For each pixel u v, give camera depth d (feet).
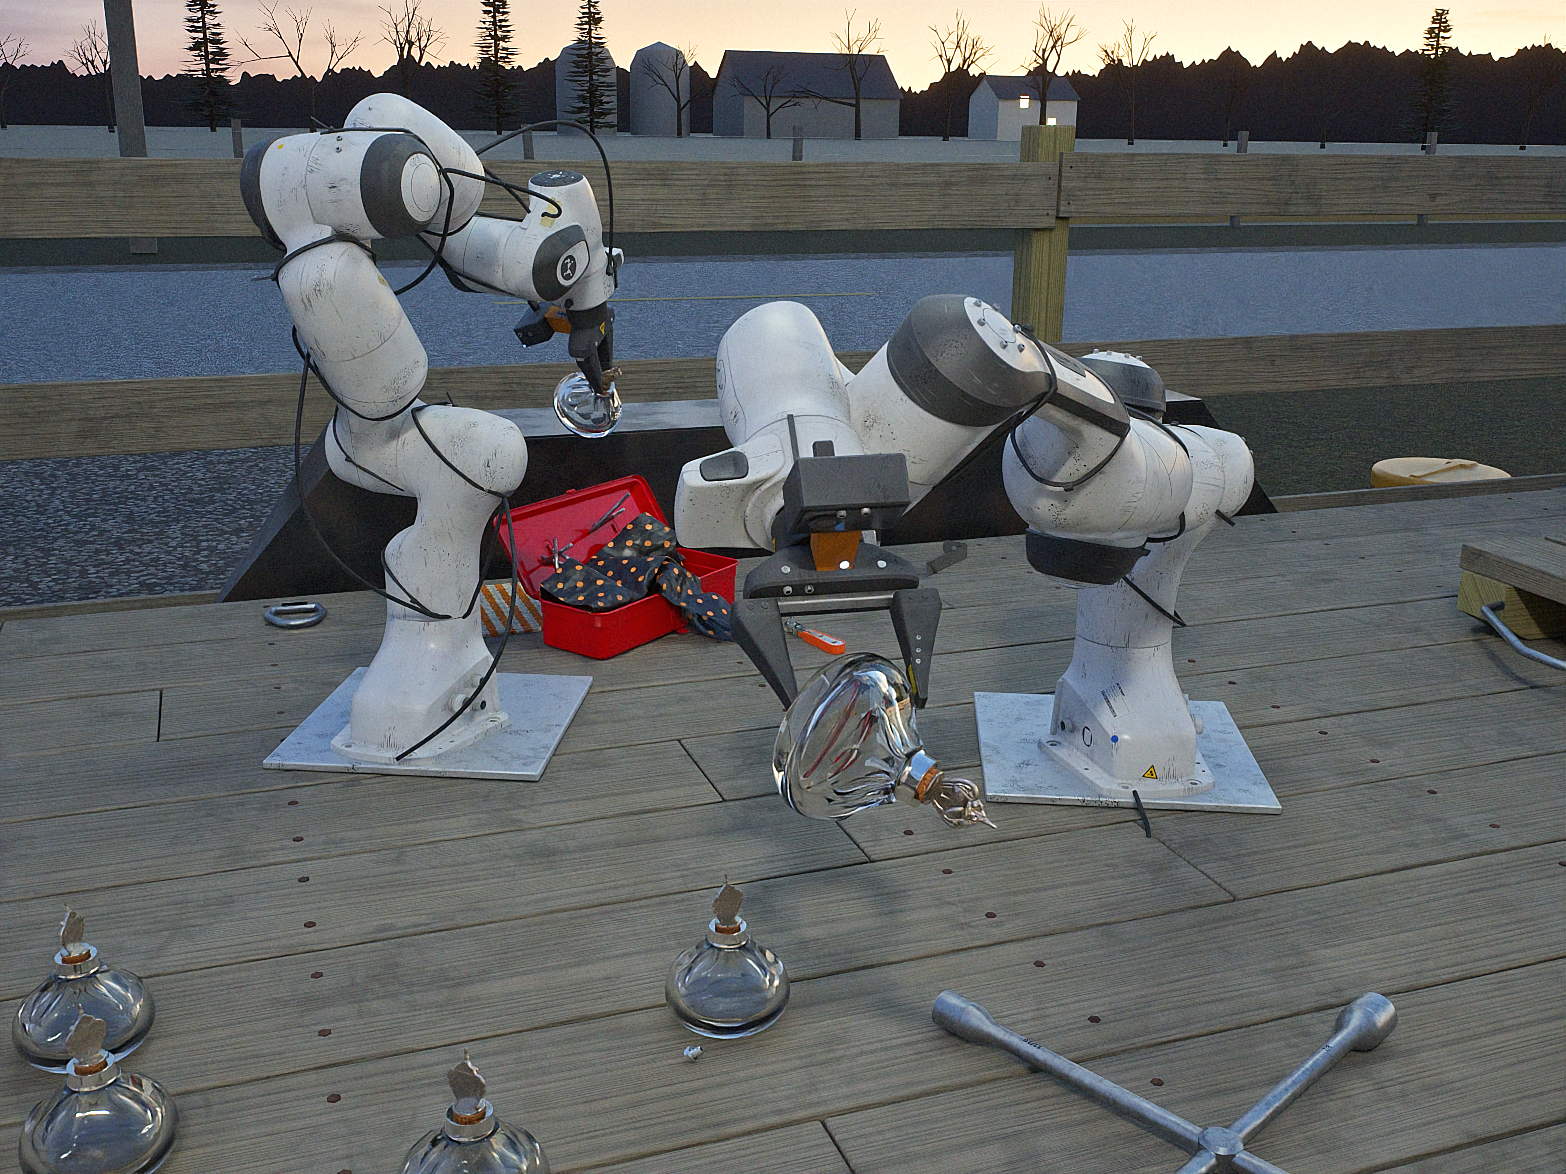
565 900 4.811
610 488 7.752
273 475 18.702
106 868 4.978
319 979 4.348
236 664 6.849
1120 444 3.857
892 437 3.417
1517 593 7.284
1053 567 4.598
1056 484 3.895
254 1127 3.706
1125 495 4.026
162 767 5.753
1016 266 11.132
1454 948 4.595
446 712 5.872
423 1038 4.075
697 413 8.947
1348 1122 3.778
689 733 6.146
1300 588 8.204
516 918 4.718
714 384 10.280
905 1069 3.968
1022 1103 3.834
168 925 4.631
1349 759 5.978
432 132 5.435
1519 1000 4.321
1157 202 11.046
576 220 6.449
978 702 6.415
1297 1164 3.621
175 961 4.434
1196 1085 3.916
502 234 6.350
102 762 5.790
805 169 10.081
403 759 5.708
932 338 3.305
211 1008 4.200
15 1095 3.815
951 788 2.841
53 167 8.588
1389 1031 4.071
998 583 8.229
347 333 5.207
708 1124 3.739
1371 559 8.791
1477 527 9.541
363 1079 3.897
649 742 6.069
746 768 5.817
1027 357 3.409
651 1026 4.143
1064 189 10.764
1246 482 5.523
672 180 9.800
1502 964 4.510
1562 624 7.444
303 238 5.172
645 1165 3.587
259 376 9.274
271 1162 3.582
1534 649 7.287
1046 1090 3.888
